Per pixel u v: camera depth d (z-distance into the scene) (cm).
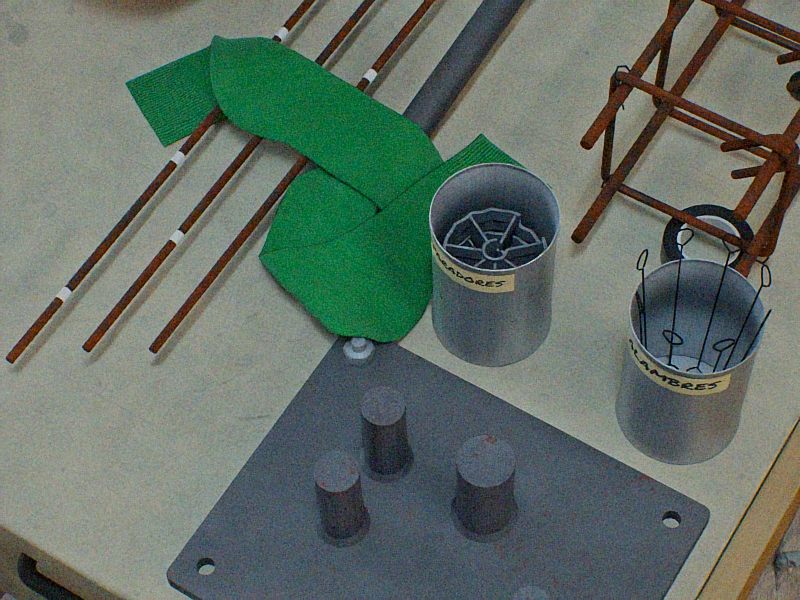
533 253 111.9
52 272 119.2
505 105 125.4
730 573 107.5
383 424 104.3
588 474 109.6
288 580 106.5
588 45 128.0
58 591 118.3
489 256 110.0
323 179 119.1
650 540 107.3
